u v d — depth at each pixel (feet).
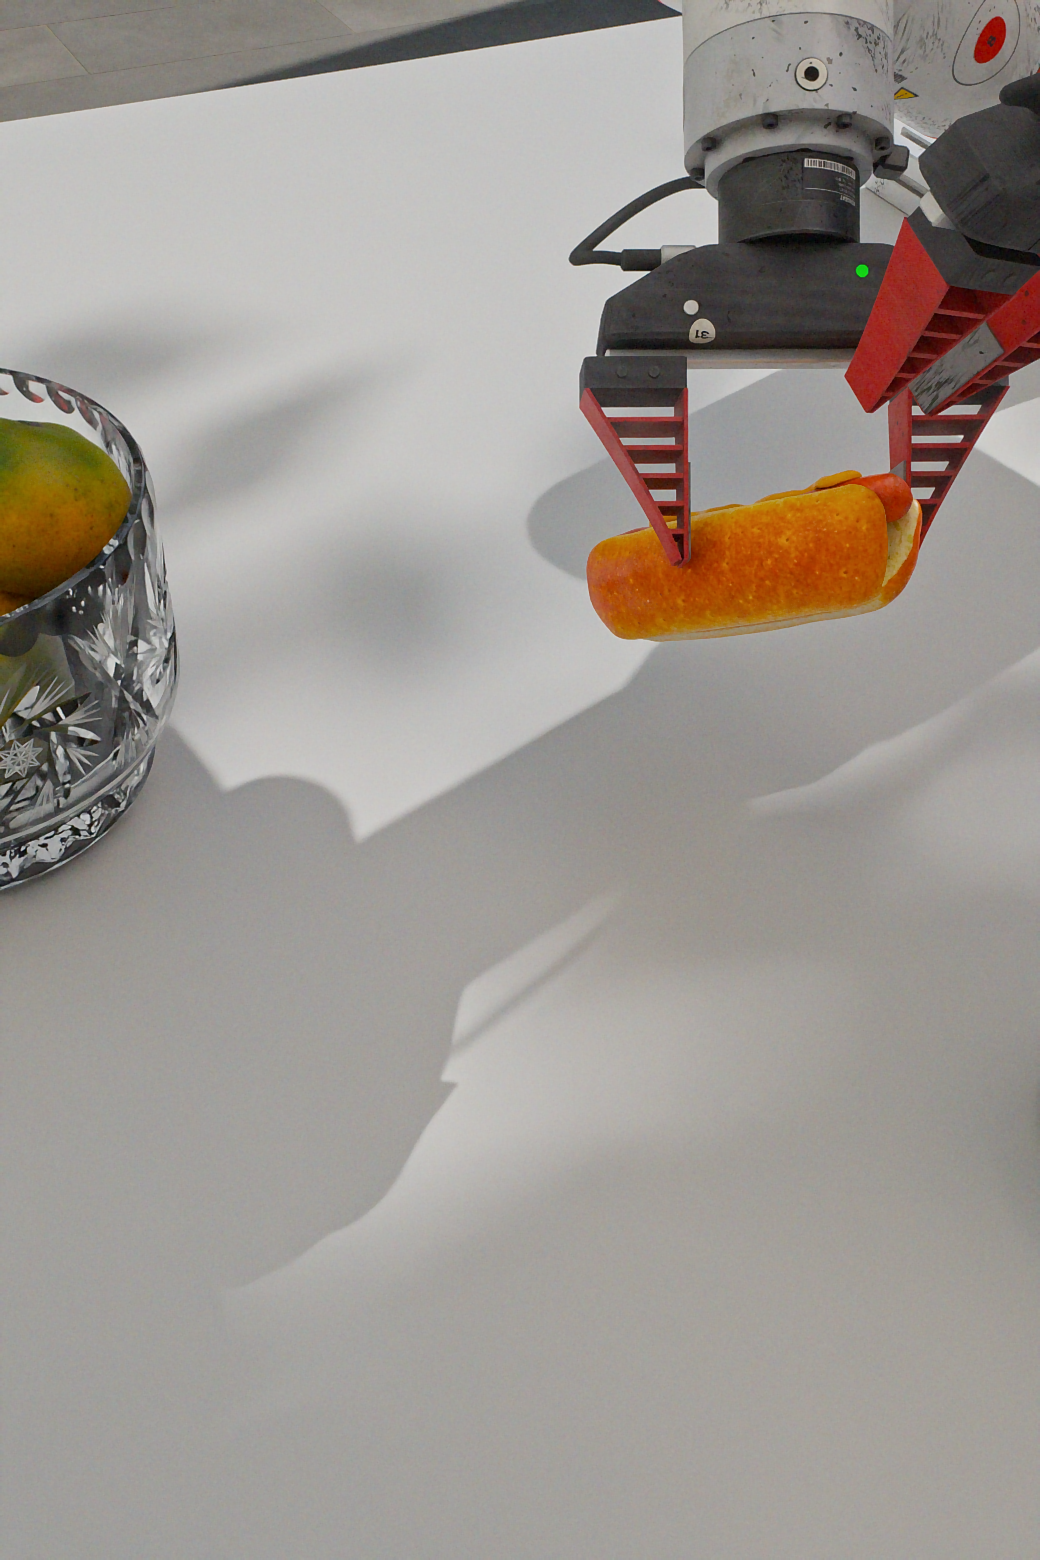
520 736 2.372
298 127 3.949
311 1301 1.713
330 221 3.586
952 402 1.857
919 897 2.164
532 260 3.483
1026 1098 1.933
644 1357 1.680
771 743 2.379
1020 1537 1.564
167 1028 1.966
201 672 2.454
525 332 3.254
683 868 2.188
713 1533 1.555
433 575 2.652
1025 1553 1.554
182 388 3.052
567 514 2.793
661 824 2.248
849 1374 1.675
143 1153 1.838
